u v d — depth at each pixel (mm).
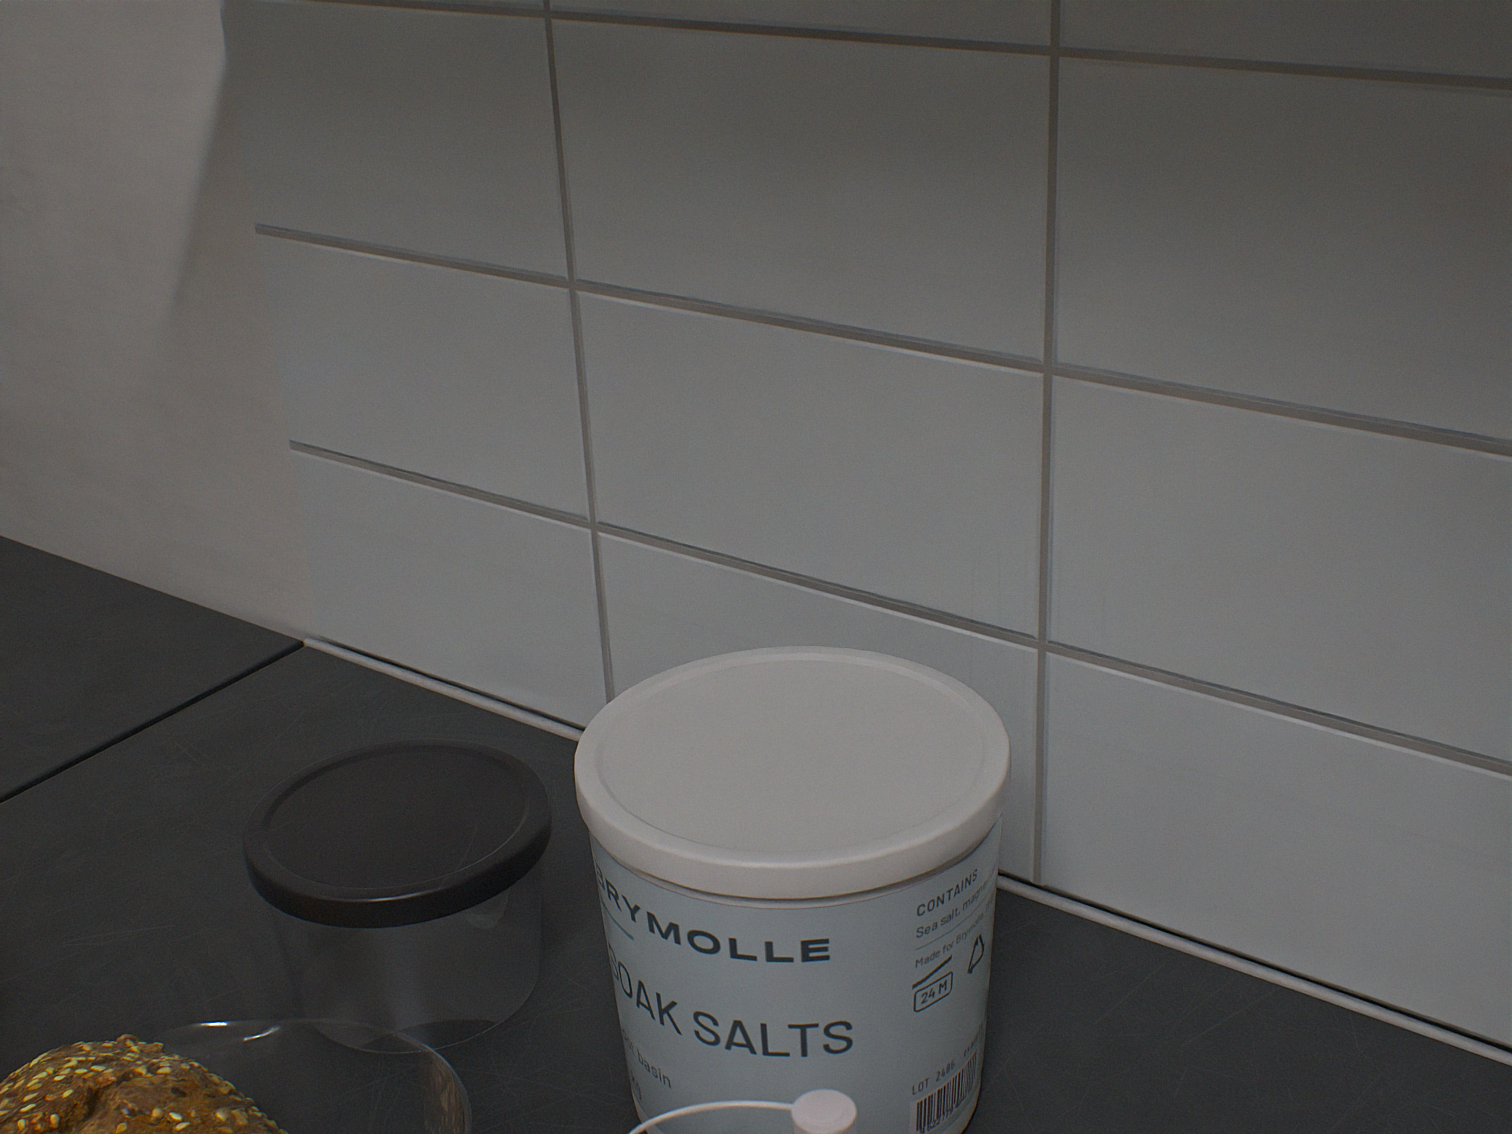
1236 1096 593
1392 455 553
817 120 629
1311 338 555
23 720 853
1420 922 606
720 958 520
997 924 680
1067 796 673
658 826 521
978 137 595
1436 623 565
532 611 809
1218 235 560
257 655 900
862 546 686
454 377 783
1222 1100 591
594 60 676
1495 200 509
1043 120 580
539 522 785
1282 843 626
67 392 977
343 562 876
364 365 814
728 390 696
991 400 629
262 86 786
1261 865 635
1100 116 568
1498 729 566
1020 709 671
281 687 869
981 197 603
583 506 766
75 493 1009
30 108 904
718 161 660
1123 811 661
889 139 615
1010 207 598
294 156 791
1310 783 611
